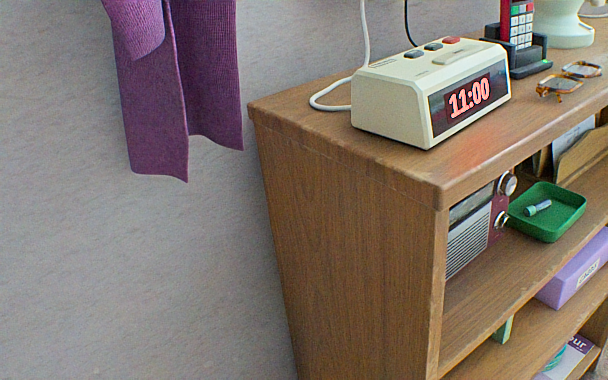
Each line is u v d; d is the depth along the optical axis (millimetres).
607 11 1092
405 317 459
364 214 452
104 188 505
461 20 757
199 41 456
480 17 785
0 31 388
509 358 770
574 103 465
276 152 547
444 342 522
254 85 574
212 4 432
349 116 483
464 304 568
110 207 516
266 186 602
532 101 477
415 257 413
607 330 1019
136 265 560
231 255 642
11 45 399
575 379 989
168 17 366
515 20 528
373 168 405
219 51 456
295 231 583
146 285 578
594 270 896
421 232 395
